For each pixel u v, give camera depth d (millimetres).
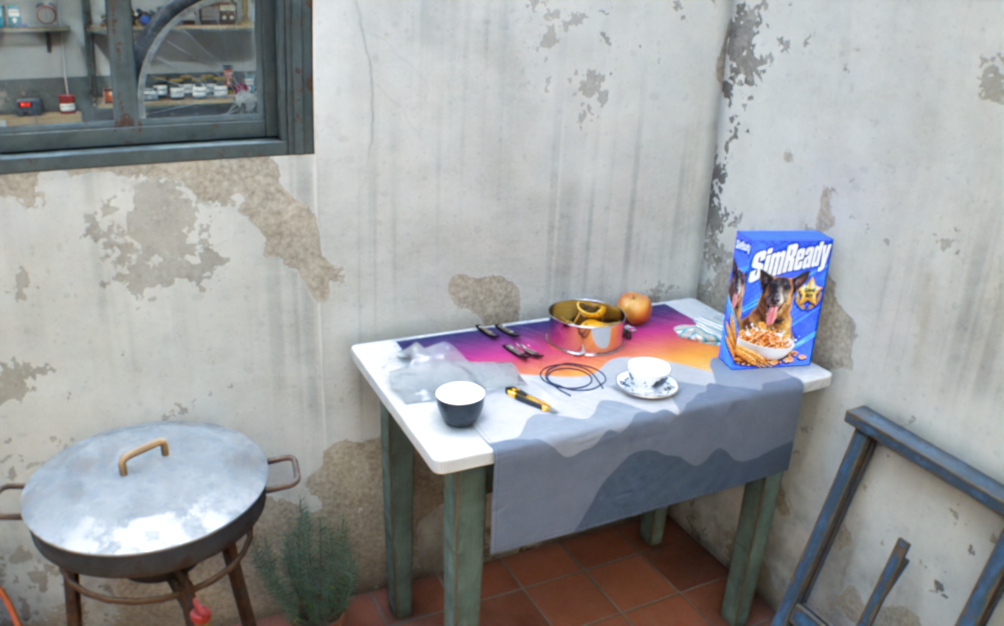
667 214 2203
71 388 1650
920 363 1682
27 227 1503
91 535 1253
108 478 1376
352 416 1985
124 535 1259
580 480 1591
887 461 1792
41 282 1550
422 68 1756
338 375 1929
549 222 2043
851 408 1874
